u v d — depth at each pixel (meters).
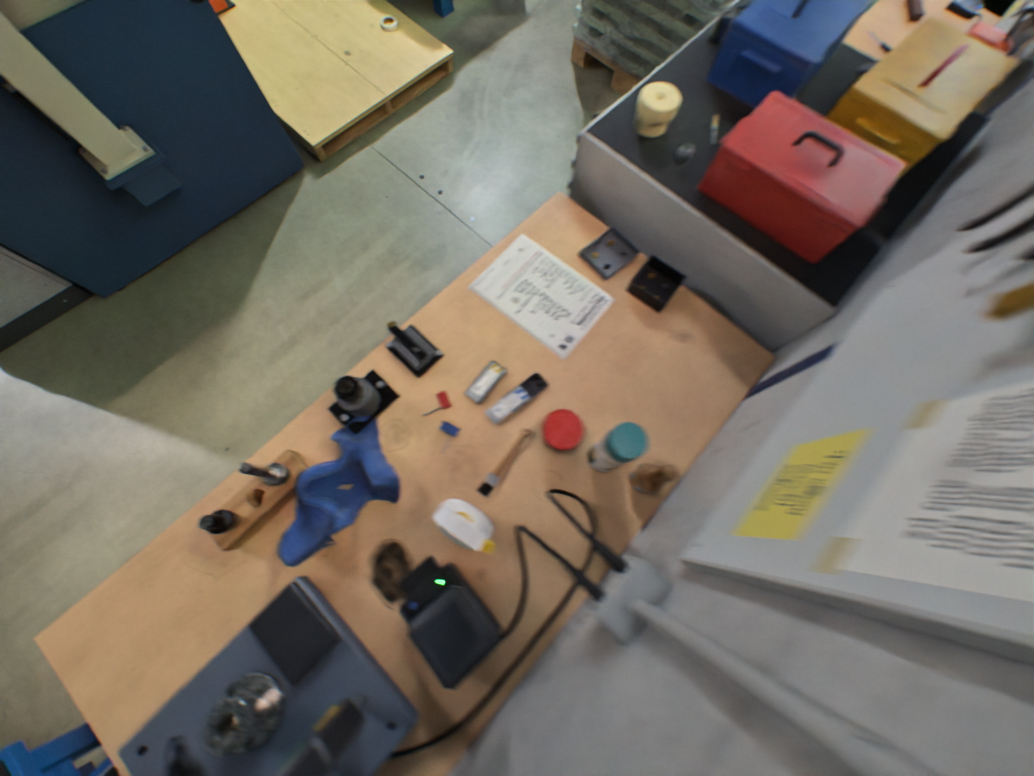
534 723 0.569
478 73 2.485
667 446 0.883
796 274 0.850
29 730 1.437
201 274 2.004
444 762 0.702
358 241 2.086
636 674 0.448
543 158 2.289
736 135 0.814
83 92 1.446
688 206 0.904
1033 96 0.883
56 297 1.853
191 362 1.861
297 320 1.940
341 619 0.745
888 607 0.245
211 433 1.763
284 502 0.810
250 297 1.972
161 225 1.880
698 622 0.425
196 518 0.813
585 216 1.068
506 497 0.842
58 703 1.461
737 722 0.296
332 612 0.740
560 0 2.711
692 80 1.021
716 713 0.317
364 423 0.868
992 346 0.345
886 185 0.782
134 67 1.493
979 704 0.198
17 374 1.823
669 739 0.338
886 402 0.405
